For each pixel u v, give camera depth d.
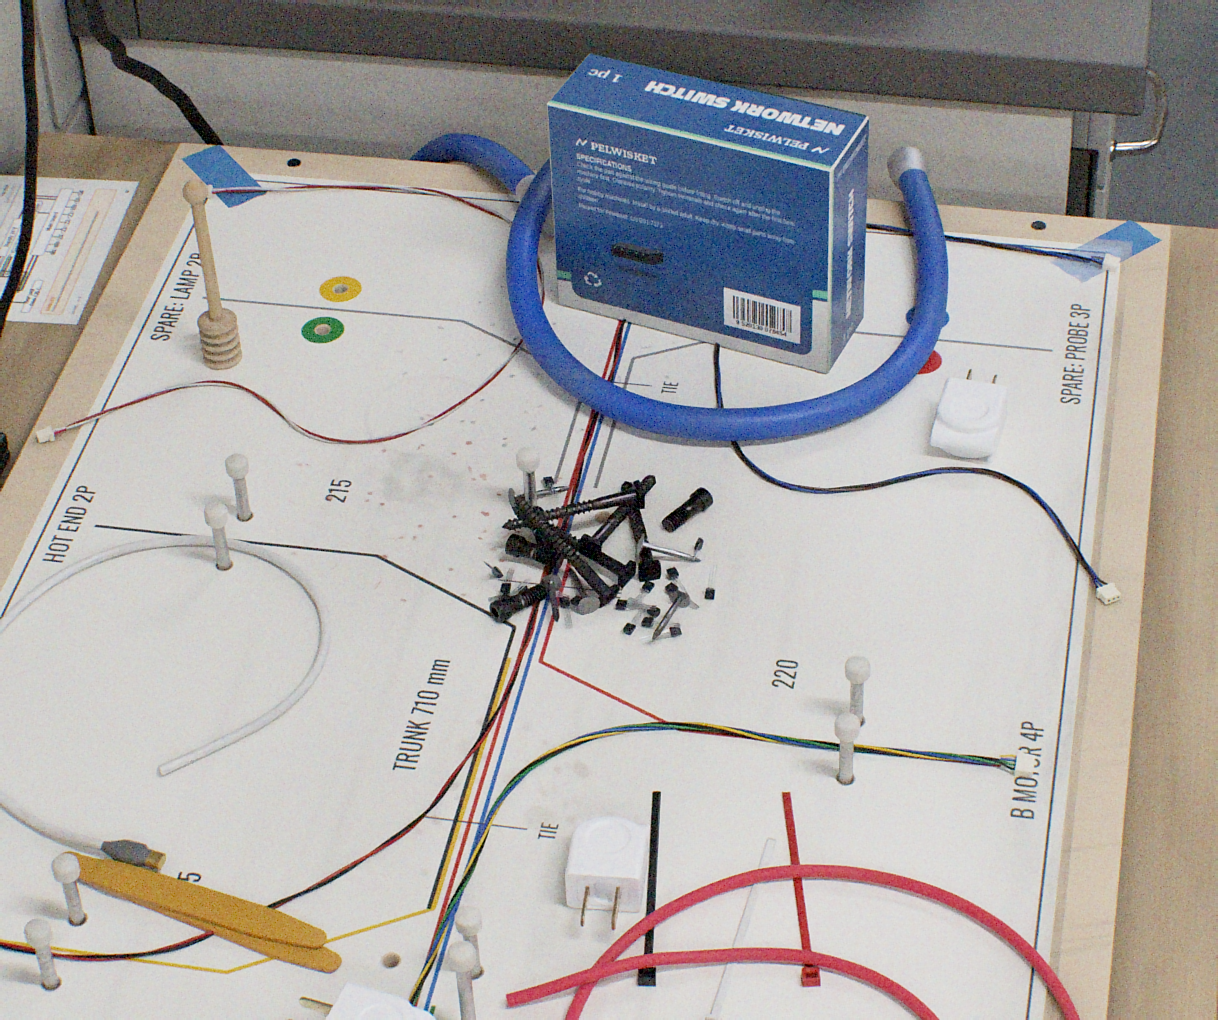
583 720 1.304
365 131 1.781
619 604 1.354
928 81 1.676
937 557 1.375
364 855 1.248
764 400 1.465
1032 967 1.191
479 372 1.489
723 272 1.464
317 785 1.280
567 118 1.445
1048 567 1.368
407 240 1.575
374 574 1.379
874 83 1.684
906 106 1.696
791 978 1.191
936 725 1.294
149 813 1.270
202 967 1.205
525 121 1.754
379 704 1.315
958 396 1.427
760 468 1.427
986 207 1.733
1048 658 1.323
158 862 1.238
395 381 1.486
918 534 1.388
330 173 1.624
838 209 1.421
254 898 1.232
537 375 1.485
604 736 1.296
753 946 1.204
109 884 1.232
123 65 1.548
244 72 1.768
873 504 1.404
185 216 1.599
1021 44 1.658
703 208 1.444
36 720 1.315
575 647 1.339
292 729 1.305
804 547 1.384
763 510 1.404
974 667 1.320
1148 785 1.288
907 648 1.331
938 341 1.495
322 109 1.776
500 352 1.500
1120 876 1.249
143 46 1.769
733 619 1.349
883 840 1.245
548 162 1.561
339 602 1.366
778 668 1.324
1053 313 1.510
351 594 1.370
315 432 1.458
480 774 1.282
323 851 1.251
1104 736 1.286
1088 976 1.187
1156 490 1.432
